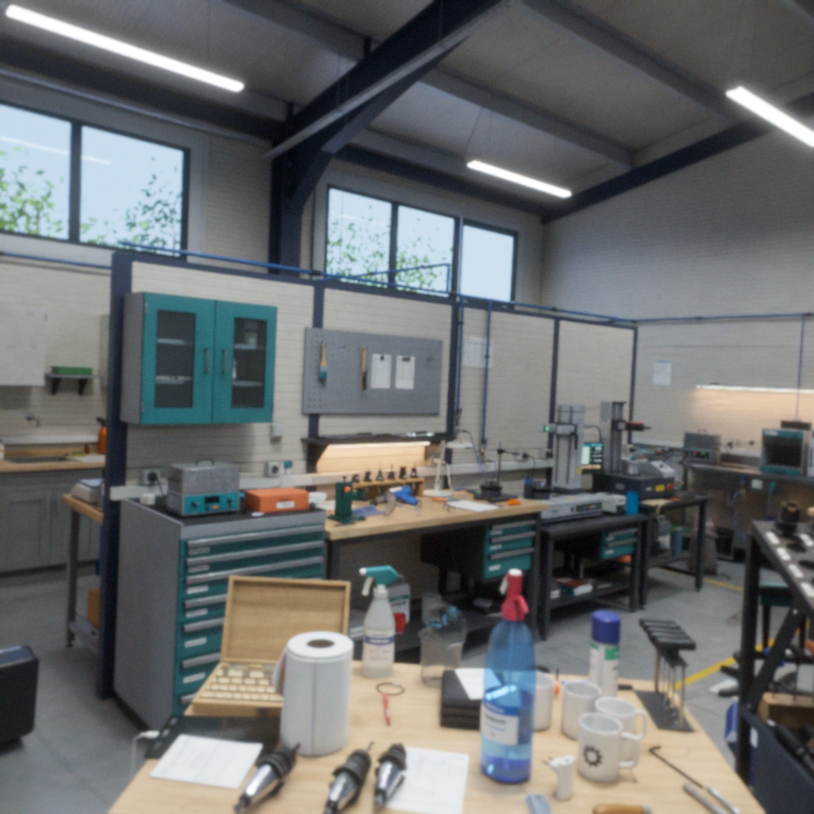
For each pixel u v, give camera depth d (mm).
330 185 7479
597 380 6144
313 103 6565
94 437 6045
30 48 5626
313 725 1437
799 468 6852
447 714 1584
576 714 1551
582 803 1324
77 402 5980
